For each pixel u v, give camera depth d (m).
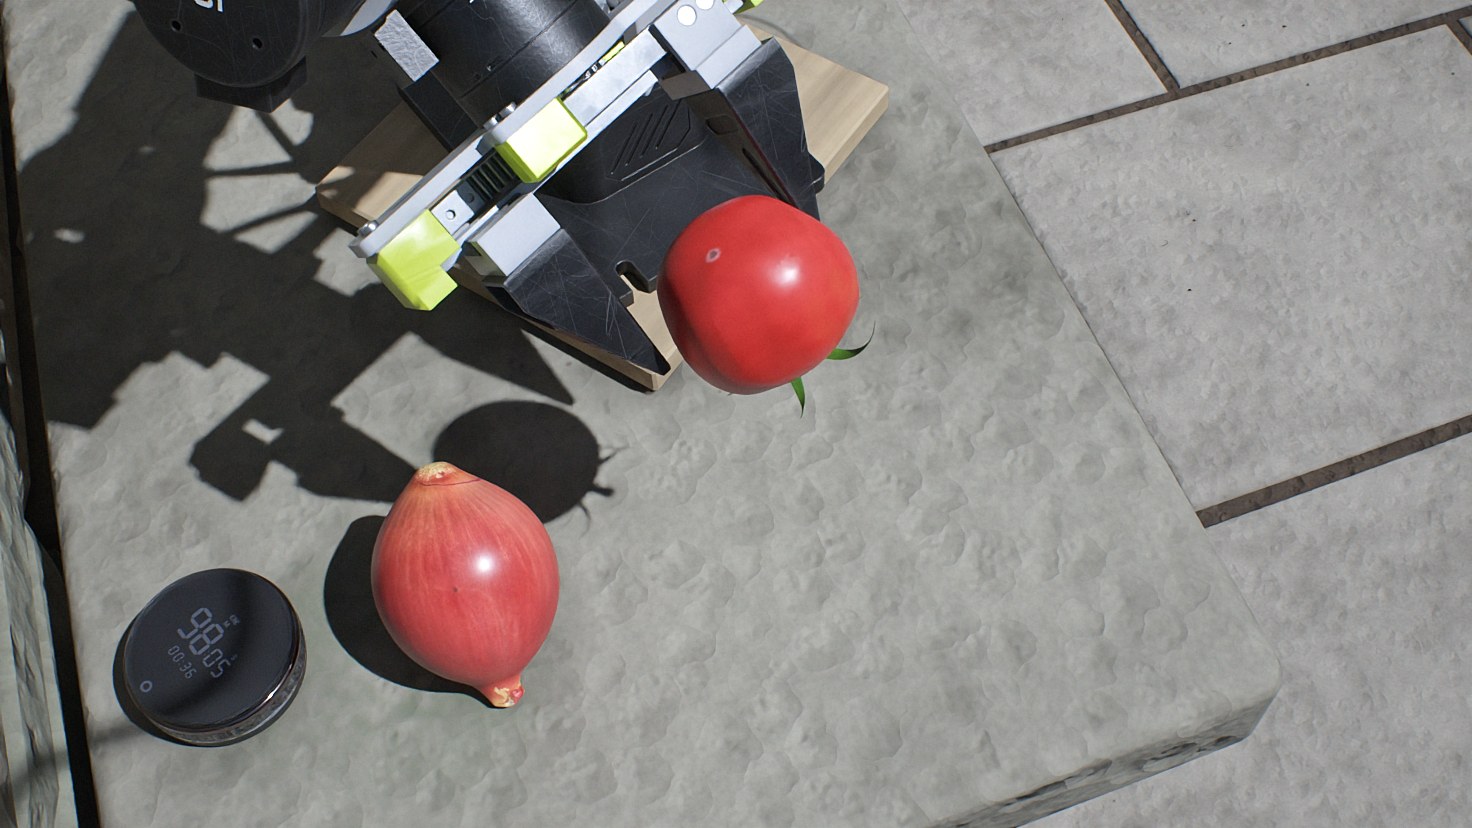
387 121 0.765
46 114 0.803
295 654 0.609
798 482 0.668
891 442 0.677
